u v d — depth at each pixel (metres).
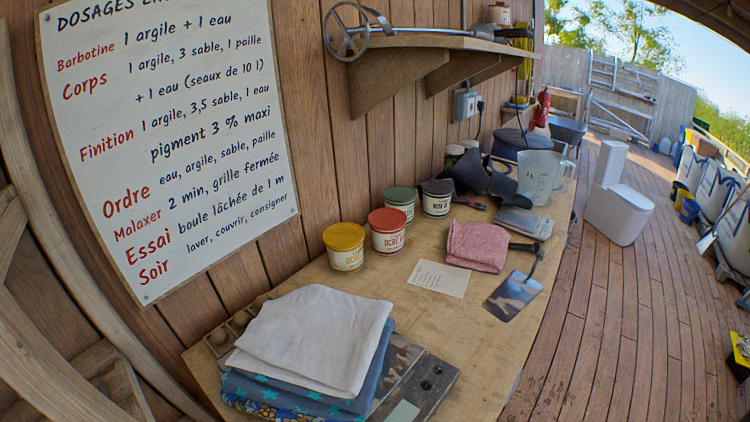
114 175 0.361
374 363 0.472
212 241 0.556
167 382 0.502
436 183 0.971
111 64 0.291
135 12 0.280
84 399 0.132
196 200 0.500
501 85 1.716
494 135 1.555
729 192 1.517
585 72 5.172
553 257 0.761
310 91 0.643
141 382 0.503
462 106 1.192
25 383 0.085
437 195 0.919
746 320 0.871
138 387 0.373
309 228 0.801
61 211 0.311
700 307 1.228
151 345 0.513
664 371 0.990
